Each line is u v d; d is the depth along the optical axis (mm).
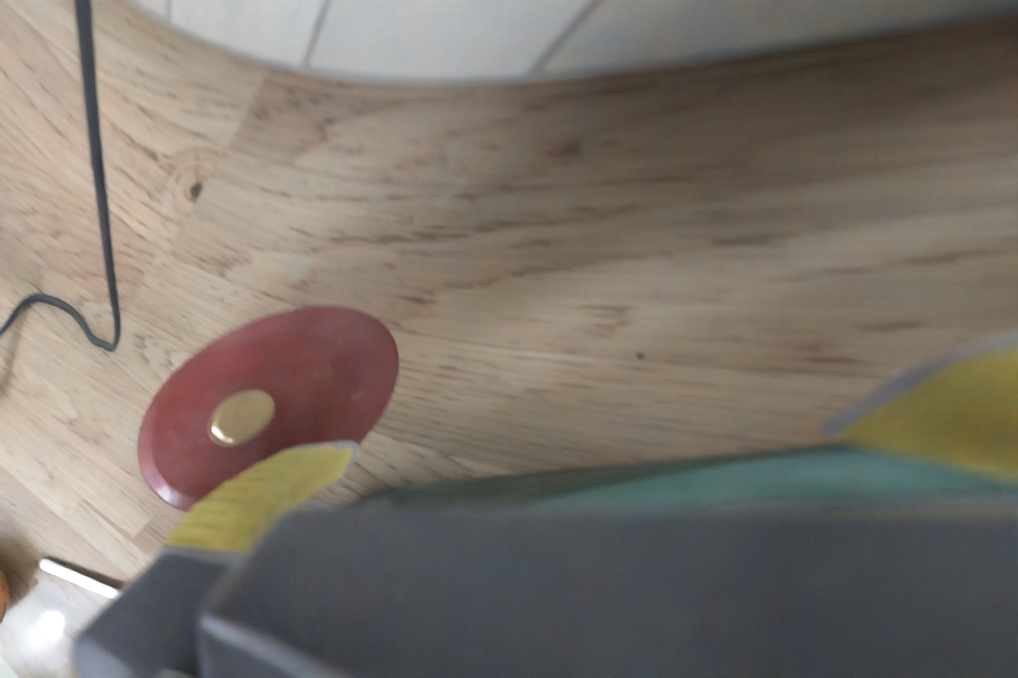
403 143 181
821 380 159
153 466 174
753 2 151
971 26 151
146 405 248
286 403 140
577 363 170
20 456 327
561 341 171
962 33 151
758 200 158
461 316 178
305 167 194
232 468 154
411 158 180
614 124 165
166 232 225
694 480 116
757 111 158
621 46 160
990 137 151
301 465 108
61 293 268
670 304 164
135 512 271
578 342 169
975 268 153
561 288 169
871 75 154
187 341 226
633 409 168
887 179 154
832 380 159
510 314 173
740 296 160
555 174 169
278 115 198
